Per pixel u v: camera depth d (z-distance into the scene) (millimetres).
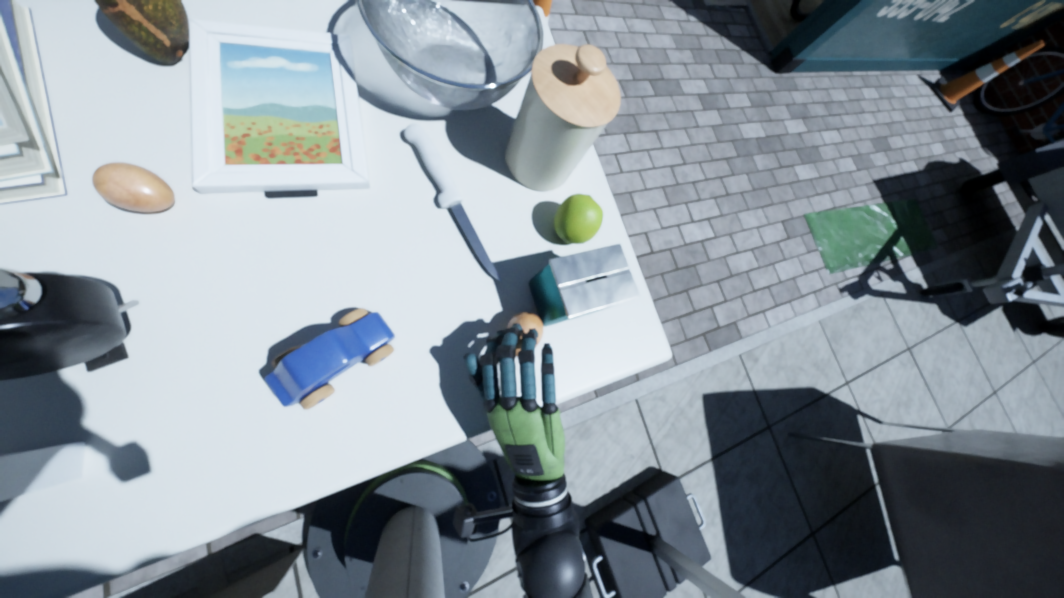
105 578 278
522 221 470
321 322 368
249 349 343
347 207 406
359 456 348
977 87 2804
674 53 1843
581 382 438
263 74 404
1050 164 2008
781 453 1405
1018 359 2092
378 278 396
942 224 2221
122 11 329
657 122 1671
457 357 400
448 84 380
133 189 312
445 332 403
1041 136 2630
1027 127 2795
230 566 839
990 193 2528
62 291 246
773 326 1563
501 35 541
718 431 1343
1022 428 1930
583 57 332
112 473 293
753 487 1327
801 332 1608
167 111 374
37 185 313
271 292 361
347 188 408
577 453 1159
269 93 401
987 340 2044
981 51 2699
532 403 309
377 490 847
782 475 1381
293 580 868
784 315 1603
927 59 2542
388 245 409
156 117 370
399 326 390
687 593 1152
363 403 361
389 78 464
